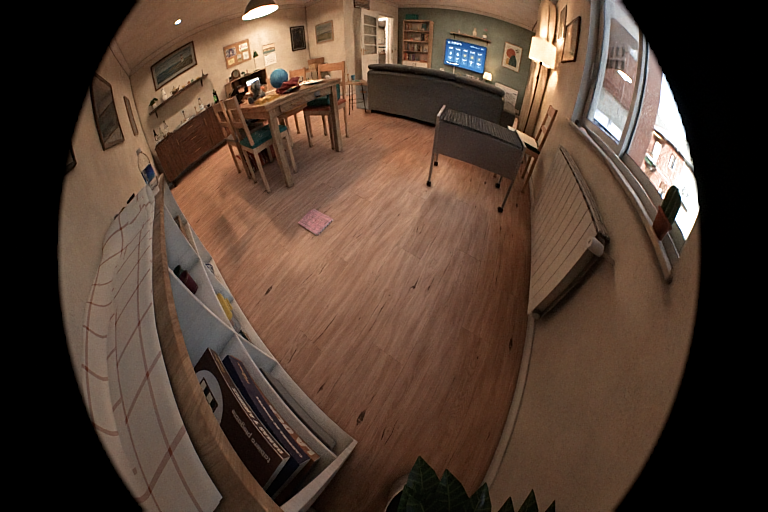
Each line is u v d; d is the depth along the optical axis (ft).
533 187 5.509
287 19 8.928
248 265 3.952
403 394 2.570
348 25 9.874
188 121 6.411
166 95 4.583
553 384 1.562
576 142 2.488
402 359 2.889
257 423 0.859
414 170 6.114
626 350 0.583
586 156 2.050
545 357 2.035
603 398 0.647
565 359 1.550
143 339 0.449
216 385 0.904
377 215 4.822
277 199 5.371
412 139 7.699
